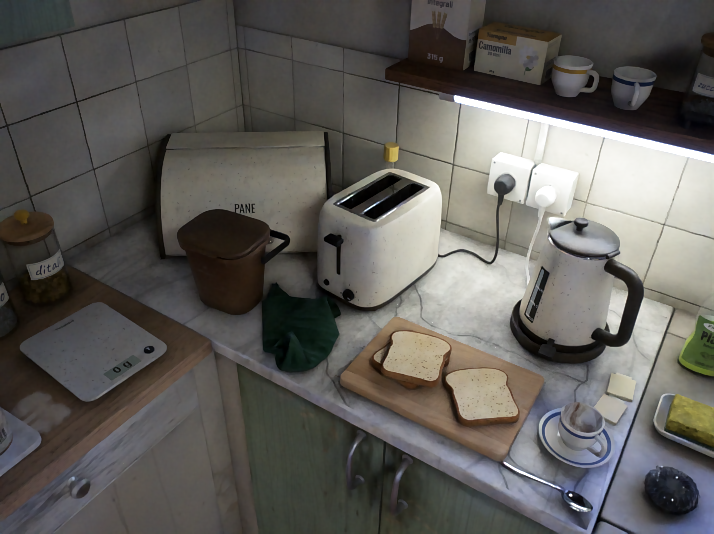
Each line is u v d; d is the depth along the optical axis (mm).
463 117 1314
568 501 880
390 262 1176
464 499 1012
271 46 1509
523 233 1369
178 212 1324
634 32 1066
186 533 1366
